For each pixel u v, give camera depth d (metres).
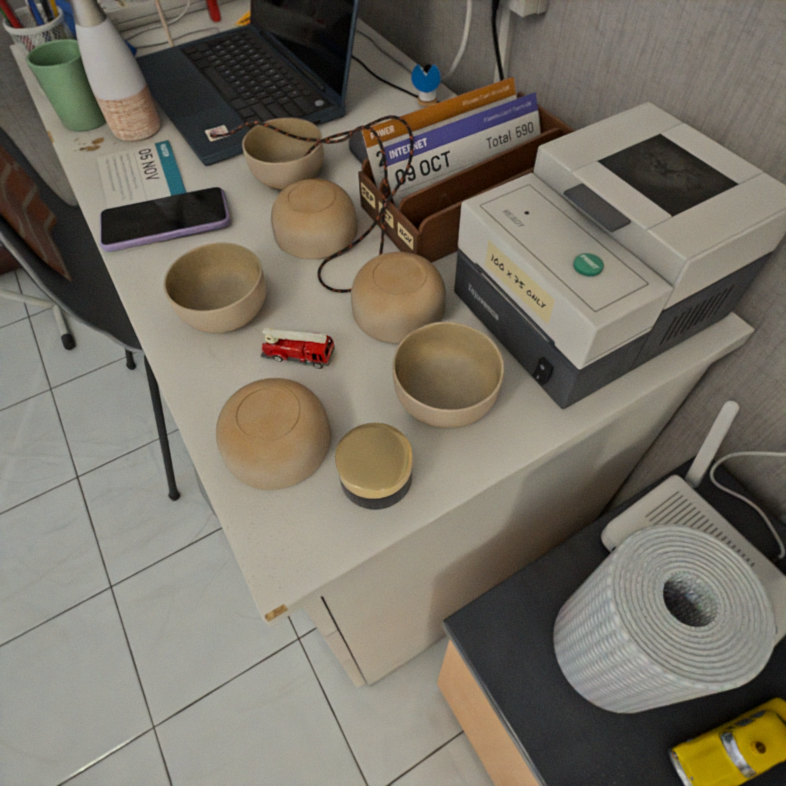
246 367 0.568
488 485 0.489
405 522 0.472
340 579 0.458
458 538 0.609
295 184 0.650
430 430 0.521
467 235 0.530
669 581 0.460
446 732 1.030
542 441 0.511
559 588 0.633
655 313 0.465
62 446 1.390
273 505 0.485
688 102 0.568
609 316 0.432
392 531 0.468
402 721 1.042
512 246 0.478
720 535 0.626
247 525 0.475
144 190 0.730
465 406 0.527
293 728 1.041
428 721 1.040
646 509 0.646
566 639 0.550
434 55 0.904
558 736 0.554
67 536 1.261
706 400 0.725
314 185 0.649
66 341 1.544
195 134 0.772
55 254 0.931
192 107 0.810
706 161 0.493
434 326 0.528
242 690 1.078
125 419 1.429
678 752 0.517
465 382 0.542
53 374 1.516
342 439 0.471
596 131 0.523
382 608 0.661
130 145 0.792
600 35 0.622
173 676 1.095
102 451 1.379
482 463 0.501
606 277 0.455
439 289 0.565
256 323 0.600
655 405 0.639
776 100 0.496
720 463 0.753
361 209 0.700
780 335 0.593
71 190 1.676
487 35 0.777
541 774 0.538
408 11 0.912
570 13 0.643
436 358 0.553
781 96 0.491
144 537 1.254
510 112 0.659
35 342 1.580
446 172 0.653
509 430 0.519
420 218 0.642
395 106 0.827
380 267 0.572
